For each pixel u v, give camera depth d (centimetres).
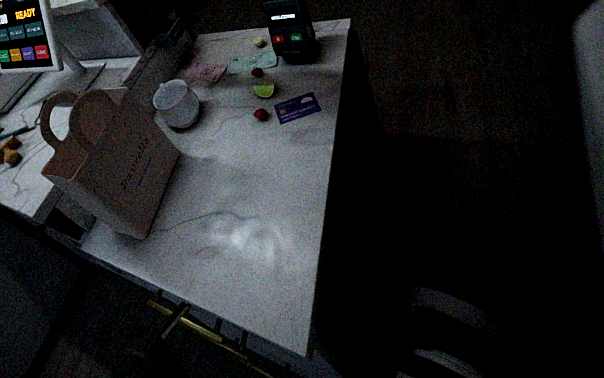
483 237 96.8
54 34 70.4
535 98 117.5
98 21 82.0
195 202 62.2
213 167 66.3
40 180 65.7
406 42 160.8
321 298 46.2
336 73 69.8
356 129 69.7
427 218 106.0
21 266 120.0
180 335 112.9
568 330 78.1
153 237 60.8
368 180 76.7
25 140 79.7
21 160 74.1
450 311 75.3
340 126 63.7
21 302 119.1
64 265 133.5
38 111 87.7
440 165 115.4
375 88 149.7
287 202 54.5
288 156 60.6
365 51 168.1
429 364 44.8
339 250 51.1
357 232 62.7
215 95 81.8
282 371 95.0
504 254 92.2
